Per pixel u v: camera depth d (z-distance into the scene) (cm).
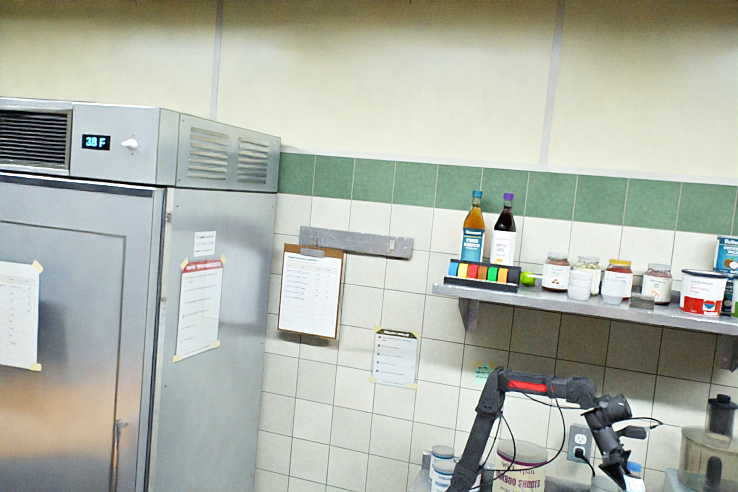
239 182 203.1
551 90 203.3
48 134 172.0
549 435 209.4
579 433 201.6
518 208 208.6
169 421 180.5
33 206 174.6
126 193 165.1
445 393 219.2
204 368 195.4
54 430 176.5
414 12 215.6
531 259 208.2
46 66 262.9
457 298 216.2
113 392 169.8
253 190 212.6
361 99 222.8
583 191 202.2
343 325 229.3
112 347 169.2
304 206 231.5
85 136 168.1
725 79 188.7
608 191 200.0
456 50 212.0
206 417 199.9
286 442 238.7
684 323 169.7
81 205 169.8
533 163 206.4
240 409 221.4
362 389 228.4
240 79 236.6
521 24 205.3
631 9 195.3
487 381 178.0
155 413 173.4
